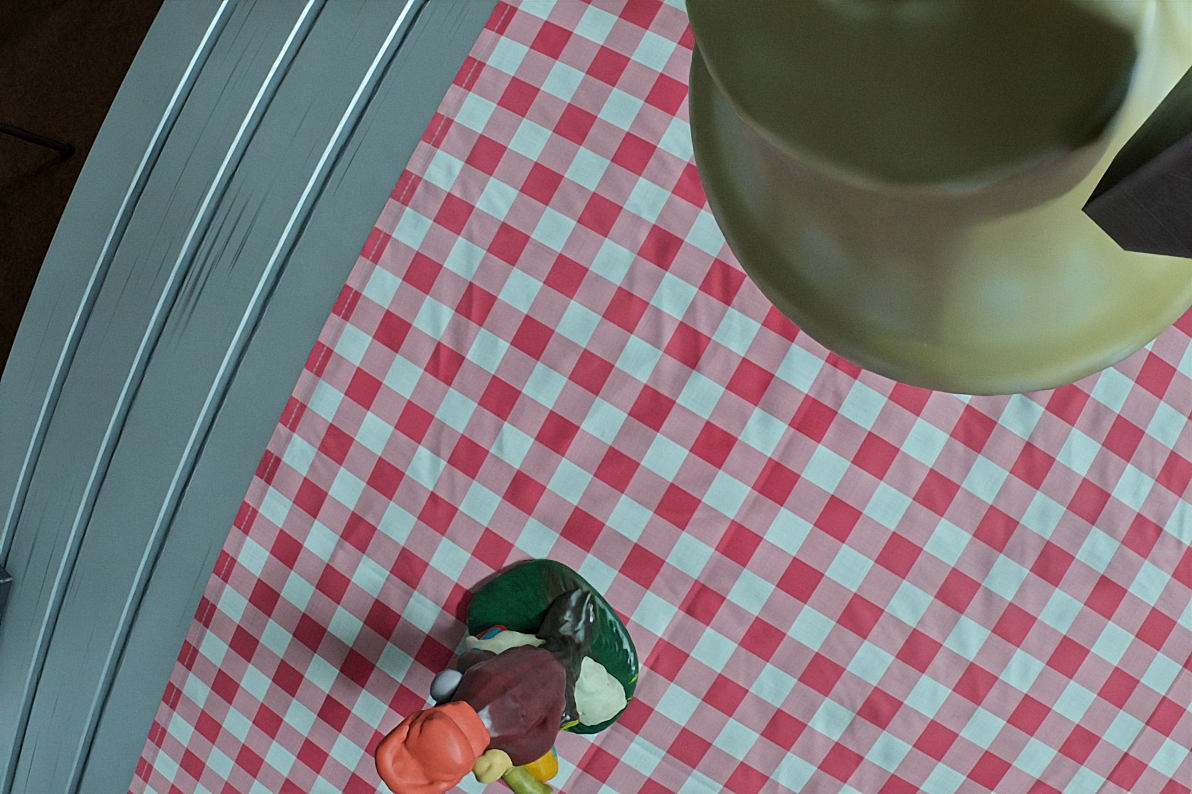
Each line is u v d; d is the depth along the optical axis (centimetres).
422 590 42.9
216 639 46.1
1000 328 10.7
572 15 40.7
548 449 41.3
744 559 39.2
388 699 43.5
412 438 42.9
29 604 50.0
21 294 155.7
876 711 37.8
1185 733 34.1
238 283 45.3
